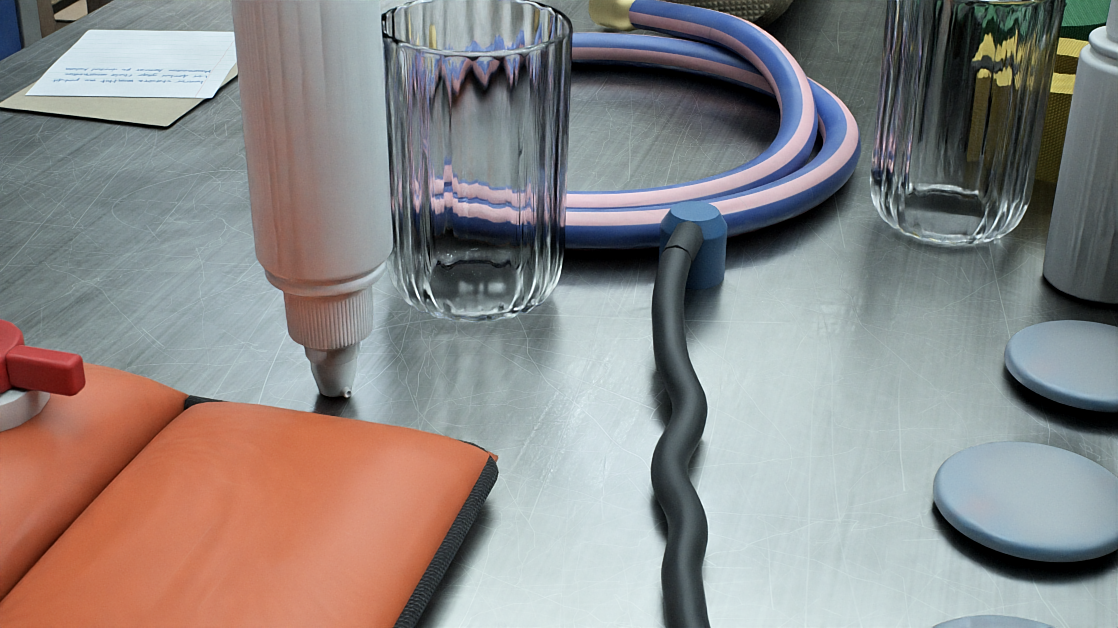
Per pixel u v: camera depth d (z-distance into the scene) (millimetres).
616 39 781
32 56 793
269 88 436
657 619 404
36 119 714
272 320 545
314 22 426
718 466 468
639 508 449
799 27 854
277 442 432
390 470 423
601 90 759
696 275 569
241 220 619
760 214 605
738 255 598
